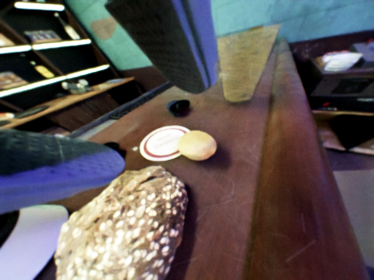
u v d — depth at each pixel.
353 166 0.928
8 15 1.126
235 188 0.116
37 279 0.091
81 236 0.081
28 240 0.089
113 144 0.190
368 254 0.161
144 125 0.254
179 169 0.147
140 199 0.092
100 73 1.874
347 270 0.059
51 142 0.051
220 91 0.326
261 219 0.089
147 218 0.083
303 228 0.072
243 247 0.084
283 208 0.084
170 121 0.246
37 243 0.093
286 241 0.071
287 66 0.328
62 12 1.293
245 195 0.110
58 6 1.210
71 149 0.054
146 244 0.074
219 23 0.953
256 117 0.201
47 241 0.098
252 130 0.178
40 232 0.097
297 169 0.101
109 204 0.094
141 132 0.233
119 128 0.265
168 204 0.093
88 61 1.712
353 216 0.192
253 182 0.118
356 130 0.937
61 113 1.214
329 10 0.706
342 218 0.075
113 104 1.636
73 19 1.319
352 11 0.679
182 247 0.090
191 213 0.106
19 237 0.086
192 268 0.080
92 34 1.542
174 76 0.065
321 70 0.667
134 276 0.065
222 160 0.145
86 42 1.521
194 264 0.082
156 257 0.073
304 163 0.104
